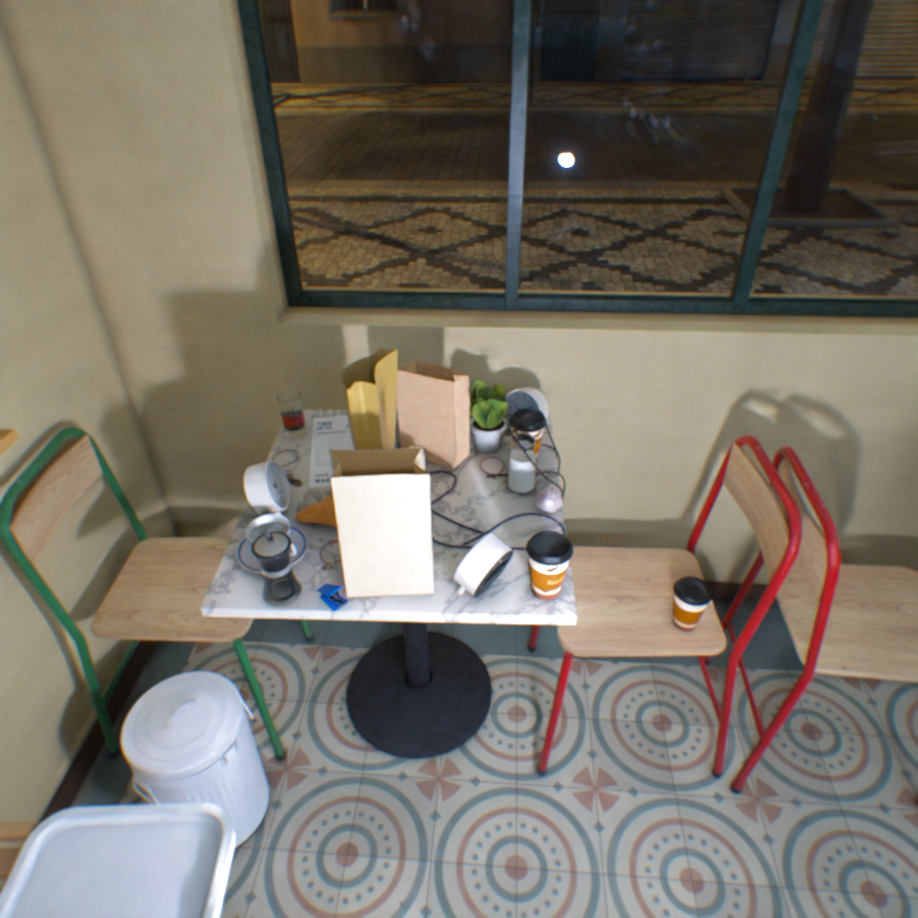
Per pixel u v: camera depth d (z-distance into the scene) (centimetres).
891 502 195.4
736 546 209.7
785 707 151.4
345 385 131.4
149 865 87.1
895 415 178.7
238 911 151.2
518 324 173.9
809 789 171.5
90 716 179.6
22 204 148.3
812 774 174.7
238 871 157.9
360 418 127.4
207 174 155.6
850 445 185.2
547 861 158.7
